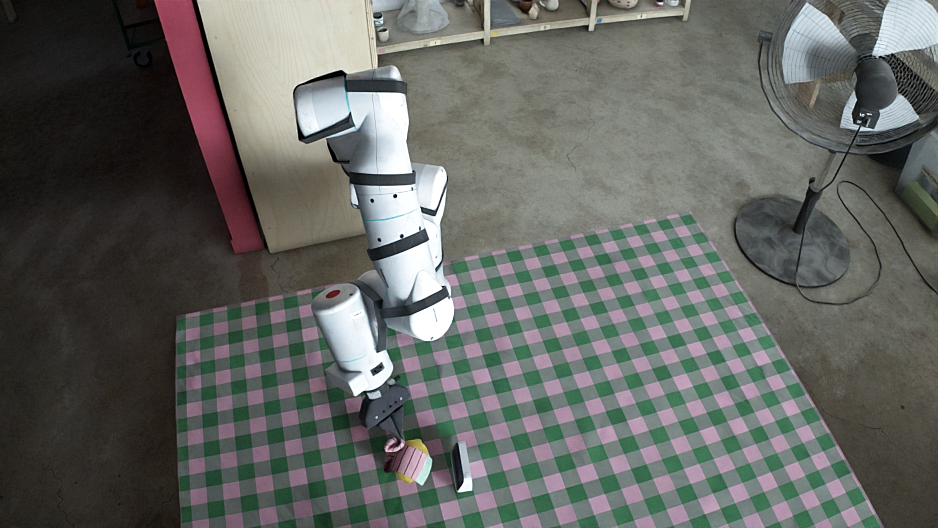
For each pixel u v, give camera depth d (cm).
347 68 236.5
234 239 283.4
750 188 317.9
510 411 155.8
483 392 159.3
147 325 263.0
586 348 167.6
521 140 341.1
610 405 156.6
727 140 342.9
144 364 250.2
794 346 255.4
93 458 221.7
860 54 212.9
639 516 137.9
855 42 229.4
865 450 222.9
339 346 125.4
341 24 223.4
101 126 356.3
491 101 363.9
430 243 158.9
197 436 150.2
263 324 172.5
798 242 286.6
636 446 149.2
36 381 242.6
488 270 184.9
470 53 397.4
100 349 254.4
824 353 252.7
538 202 310.6
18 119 365.8
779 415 153.3
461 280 182.5
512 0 422.5
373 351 127.8
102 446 225.2
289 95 237.4
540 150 335.7
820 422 151.4
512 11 405.8
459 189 316.6
